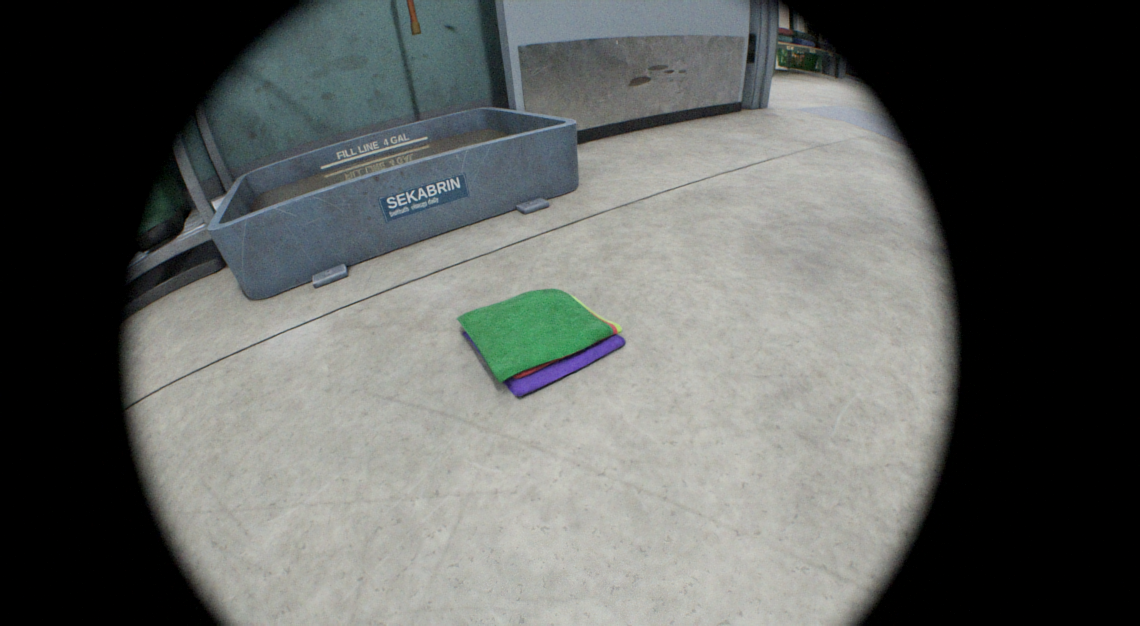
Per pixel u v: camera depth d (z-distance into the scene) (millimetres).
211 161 792
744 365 365
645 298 466
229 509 296
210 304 597
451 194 648
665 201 697
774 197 677
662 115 1188
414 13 732
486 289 522
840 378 337
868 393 319
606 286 496
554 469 302
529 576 243
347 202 566
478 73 1019
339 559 260
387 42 861
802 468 275
